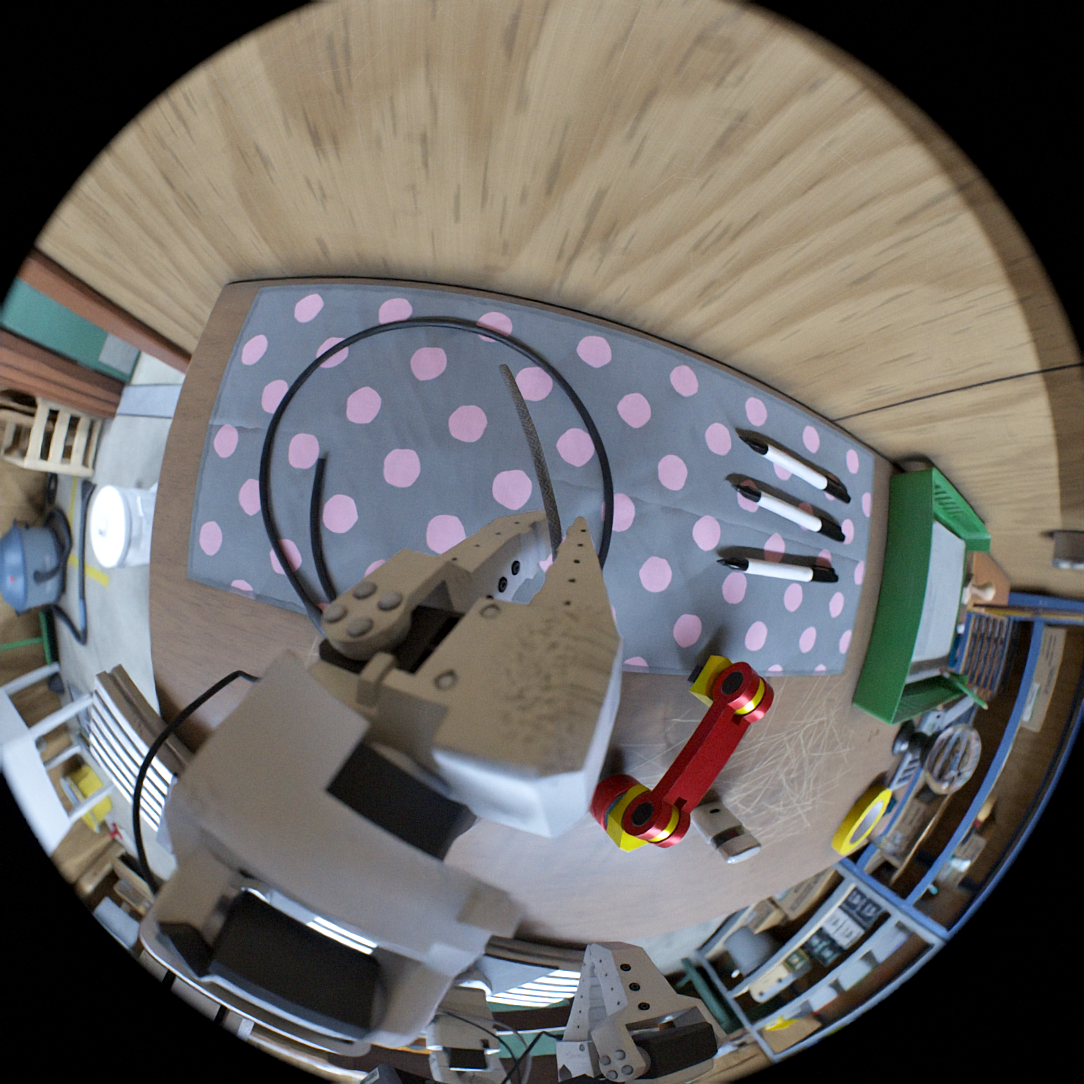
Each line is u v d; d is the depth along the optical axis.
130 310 0.180
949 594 0.304
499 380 0.224
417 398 0.217
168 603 0.192
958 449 0.188
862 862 0.686
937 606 0.296
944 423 0.172
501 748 0.055
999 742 0.429
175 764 0.165
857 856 0.855
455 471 0.222
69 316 0.292
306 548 0.209
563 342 0.229
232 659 0.202
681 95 0.056
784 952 0.672
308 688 0.054
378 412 0.214
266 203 0.118
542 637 0.076
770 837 0.277
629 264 0.174
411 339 0.215
